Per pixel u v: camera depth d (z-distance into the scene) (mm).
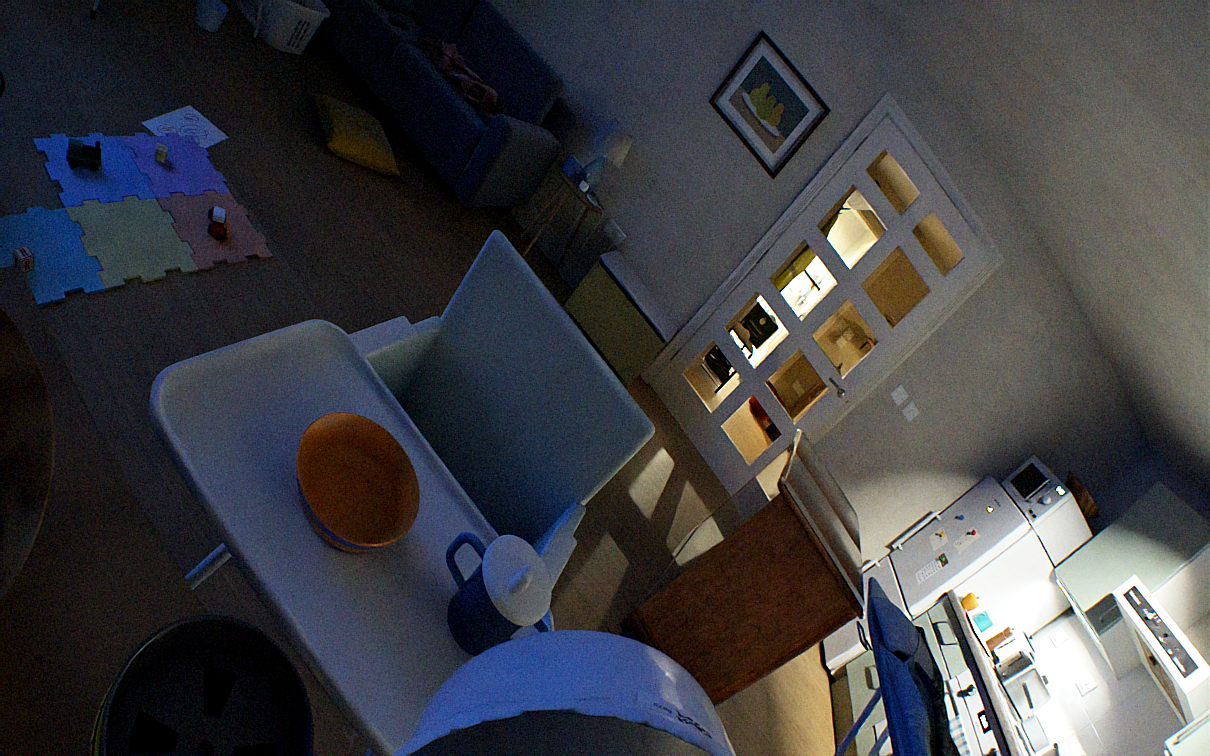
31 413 263
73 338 1036
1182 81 848
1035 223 2231
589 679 91
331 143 2250
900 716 879
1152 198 1231
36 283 1013
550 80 2854
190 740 173
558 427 743
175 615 330
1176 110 924
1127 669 1692
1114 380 2237
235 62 2191
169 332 1244
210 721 182
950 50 1963
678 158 3003
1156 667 1430
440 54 2736
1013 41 1493
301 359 534
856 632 2850
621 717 61
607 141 2906
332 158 2313
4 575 212
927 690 948
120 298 1182
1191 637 1483
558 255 3477
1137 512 1854
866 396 2900
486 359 761
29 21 1375
